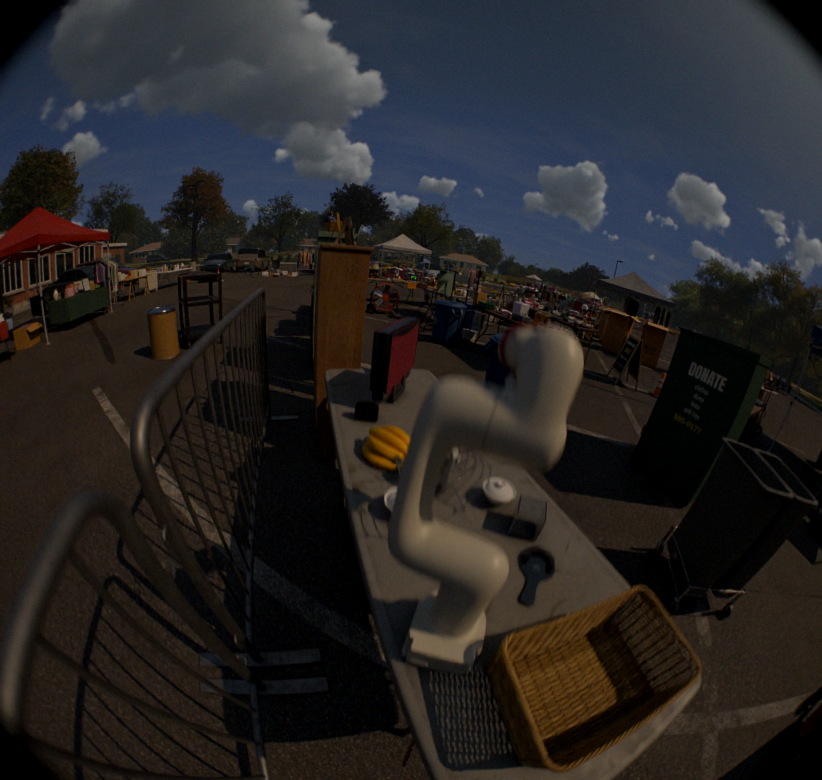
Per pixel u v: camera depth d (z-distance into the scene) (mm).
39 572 110
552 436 296
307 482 1821
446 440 344
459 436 335
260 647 861
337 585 1216
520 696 276
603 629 458
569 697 333
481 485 905
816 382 21177
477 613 369
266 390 2286
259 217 32456
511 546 692
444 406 336
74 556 175
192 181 26533
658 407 2145
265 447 2066
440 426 338
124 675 497
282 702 679
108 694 381
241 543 1305
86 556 861
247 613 875
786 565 1037
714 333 43110
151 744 307
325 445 2004
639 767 354
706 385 1711
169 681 581
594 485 2110
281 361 3657
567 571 619
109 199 19989
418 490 360
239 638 676
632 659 378
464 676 393
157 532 1189
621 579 584
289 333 4879
